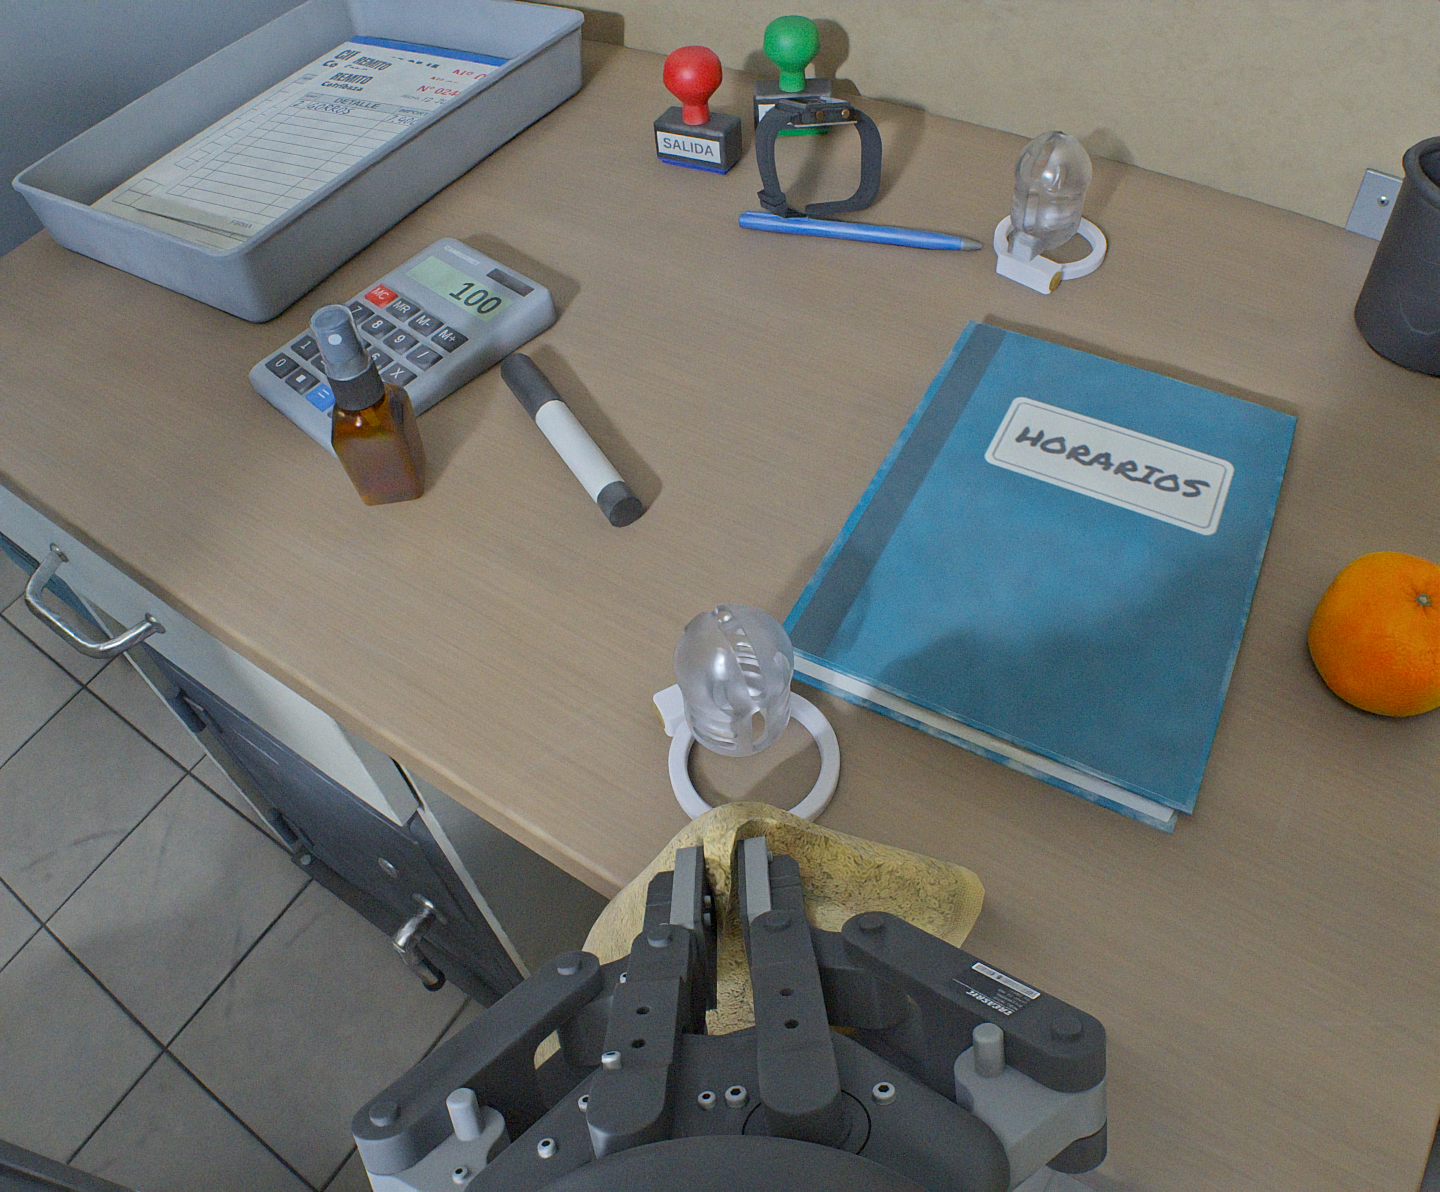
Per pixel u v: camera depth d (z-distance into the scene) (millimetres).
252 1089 1029
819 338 538
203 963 1119
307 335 551
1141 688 371
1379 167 541
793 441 492
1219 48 550
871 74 691
